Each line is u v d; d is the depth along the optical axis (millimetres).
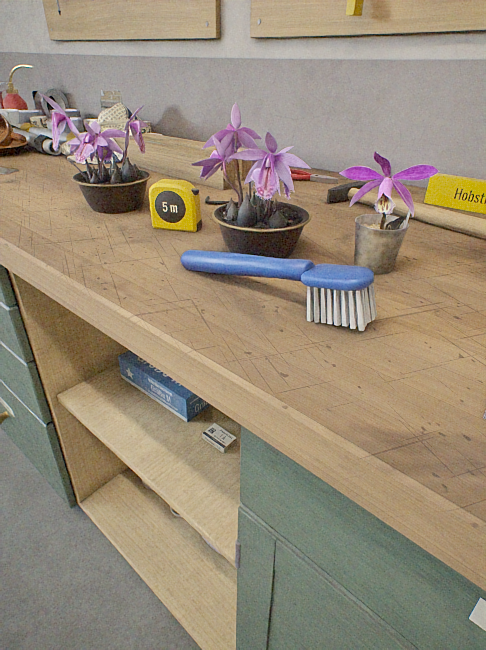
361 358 370
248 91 1082
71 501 1096
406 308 447
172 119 1302
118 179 676
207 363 365
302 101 994
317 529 390
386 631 375
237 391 348
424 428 300
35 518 1195
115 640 952
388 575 347
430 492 257
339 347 384
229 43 1069
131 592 1034
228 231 523
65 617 989
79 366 945
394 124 877
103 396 924
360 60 875
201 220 650
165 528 1047
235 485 735
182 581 943
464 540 250
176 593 922
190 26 1105
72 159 1039
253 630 575
